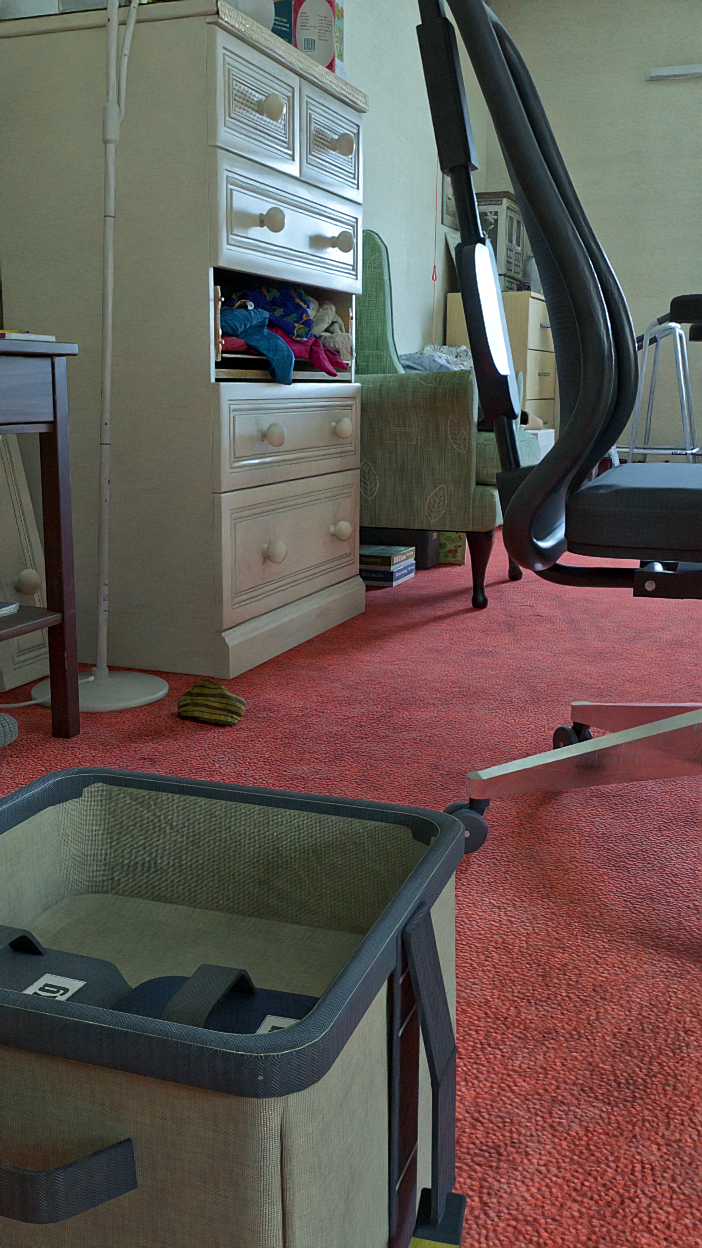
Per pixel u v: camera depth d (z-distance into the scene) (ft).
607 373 4.145
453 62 4.650
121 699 6.864
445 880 2.272
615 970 3.846
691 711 4.906
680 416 18.134
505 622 9.433
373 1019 1.920
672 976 3.810
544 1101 3.142
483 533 9.831
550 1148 2.950
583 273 4.113
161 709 6.856
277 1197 1.652
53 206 7.390
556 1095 3.169
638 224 17.848
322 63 8.772
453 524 9.831
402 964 1.994
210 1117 1.649
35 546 7.623
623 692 7.316
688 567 4.678
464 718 6.721
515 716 6.769
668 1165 2.890
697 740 4.778
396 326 15.123
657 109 17.463
